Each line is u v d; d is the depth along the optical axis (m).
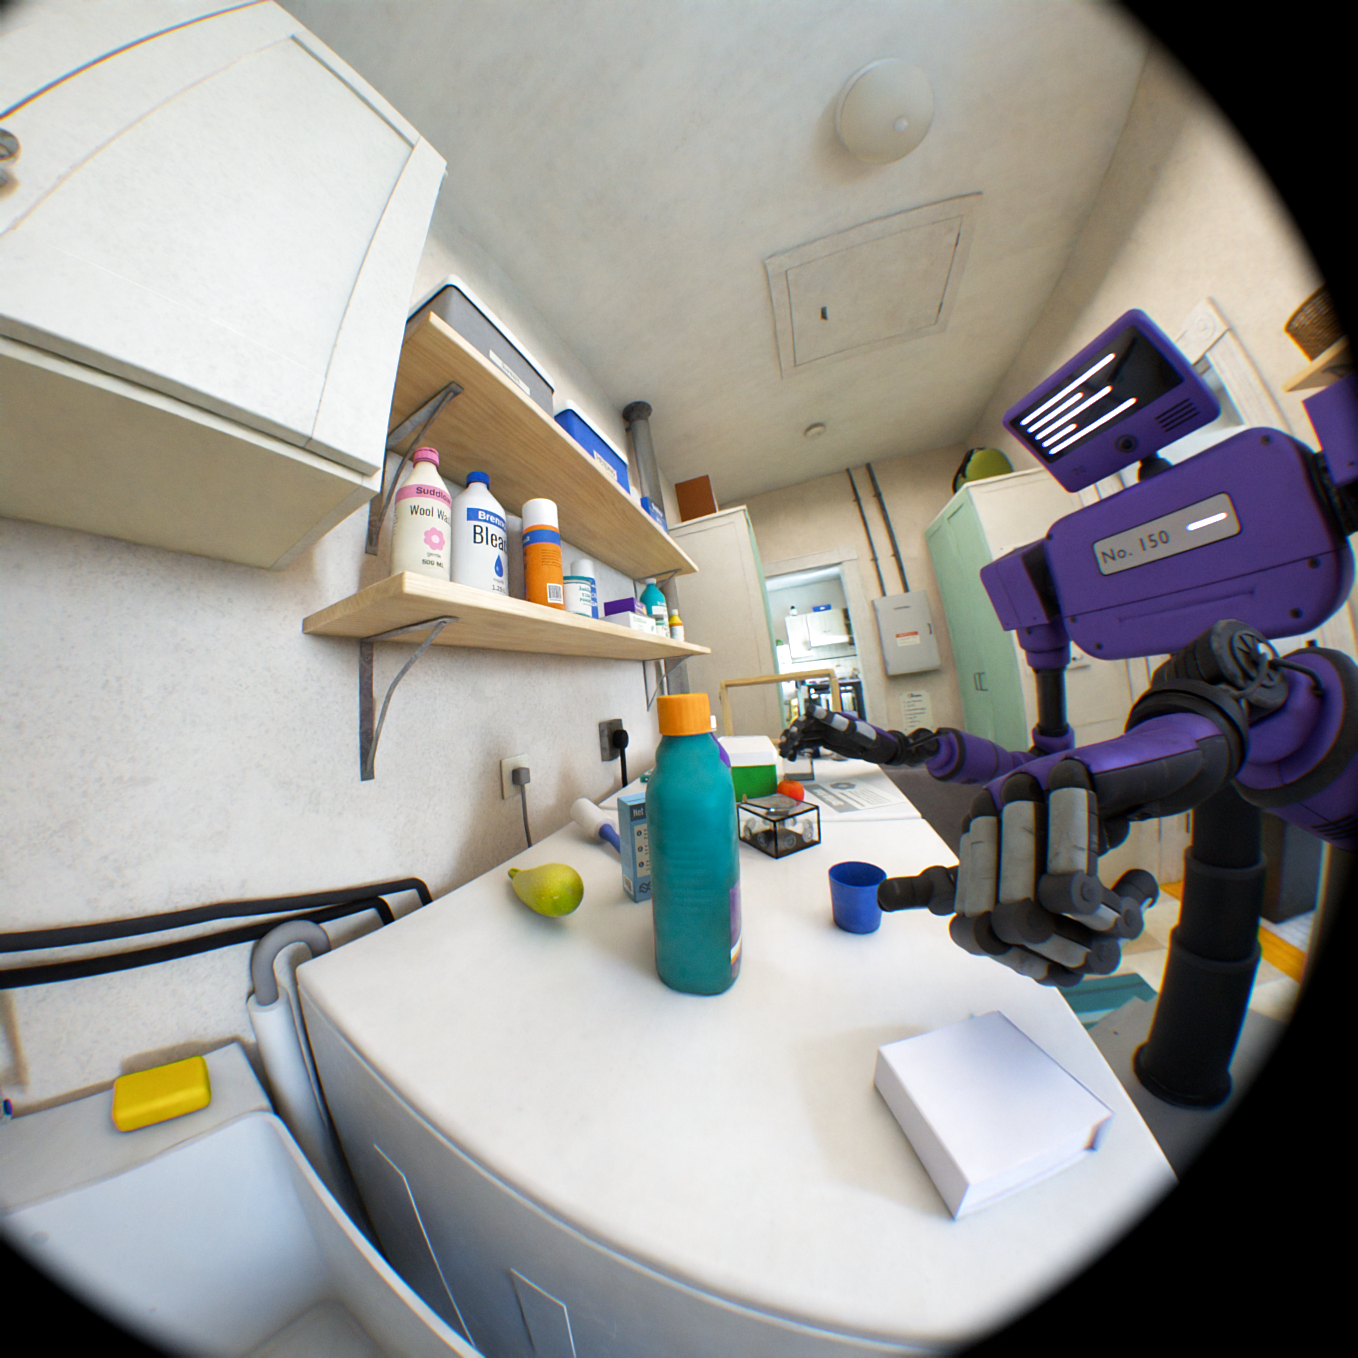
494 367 0.484
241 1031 0.256
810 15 0.308
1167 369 0.202
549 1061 0.201
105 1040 0.150
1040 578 0.556
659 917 0.290
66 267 0.088
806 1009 0.212
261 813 0.363
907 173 0.625
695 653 1.359
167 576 0.322
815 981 0.239
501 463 0.697
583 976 0.300
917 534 2.170
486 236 0.963
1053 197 0.474
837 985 0.226
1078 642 0.467
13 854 0.152
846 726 0.730
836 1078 0.144
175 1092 0.140
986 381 1.415
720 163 0.734
